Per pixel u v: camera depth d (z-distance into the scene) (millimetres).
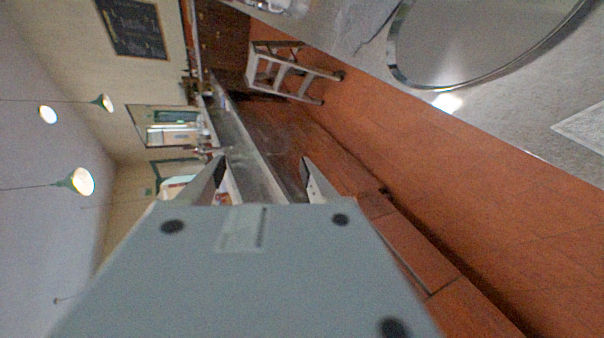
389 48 477
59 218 2978
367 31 525
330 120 2208
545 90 296
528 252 1026
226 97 2302
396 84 494
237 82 2804
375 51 526
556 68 283
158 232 61
